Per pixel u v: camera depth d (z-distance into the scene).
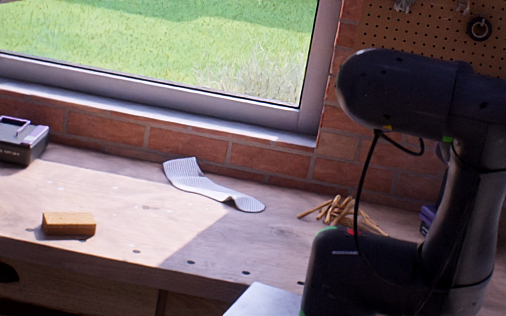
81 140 2.719
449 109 1.572
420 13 2.564
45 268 2.180
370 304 1.719
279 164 2.693
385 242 1.743
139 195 2.463
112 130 2.705
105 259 2.105
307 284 1.761
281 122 2.784
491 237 1.621
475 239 1.606
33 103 2.707
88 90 2.802
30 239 2.119
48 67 2.797
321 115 2.663
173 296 2.173
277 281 2.135
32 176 2.458
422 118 1.477
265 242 2.322
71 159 2.617
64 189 2.416
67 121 2.711
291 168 2.693
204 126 2.697
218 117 2.794
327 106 2.654
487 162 1.507
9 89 2.712
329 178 2.693
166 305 2.178
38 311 2.828
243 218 2.437
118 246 2.165
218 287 2.101
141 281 2.110
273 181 2.703
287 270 2.196
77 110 2.704
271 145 2.688
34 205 2.293
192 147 2.700
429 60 1.508
